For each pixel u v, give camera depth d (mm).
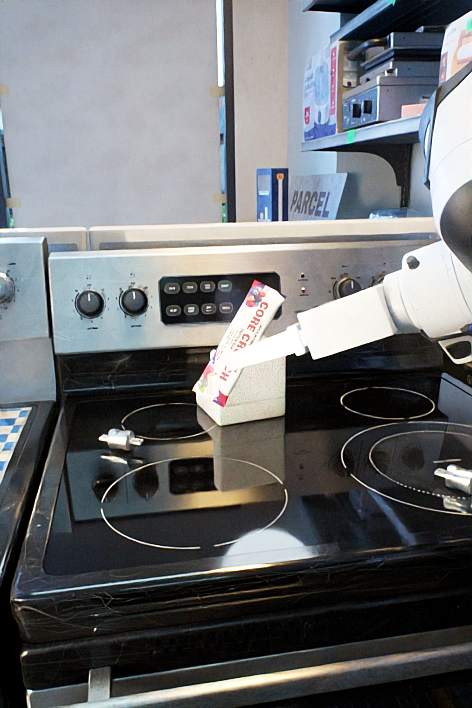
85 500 761
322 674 603
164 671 639
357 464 845
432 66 1682
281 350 654
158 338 1099
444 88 531
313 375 1206
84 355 1123
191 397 1122
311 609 652
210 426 986
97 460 871
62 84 2997
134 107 3078
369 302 588
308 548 650
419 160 2331
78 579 606
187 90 3096
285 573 623
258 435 948
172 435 954
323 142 2058
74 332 1074
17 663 669
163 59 3040
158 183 3194
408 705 1216
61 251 1226
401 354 1237
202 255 1109
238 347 711
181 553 648
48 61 2960
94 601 592
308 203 2745
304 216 2769
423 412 1030
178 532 687
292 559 632
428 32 1658
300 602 641
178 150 3167
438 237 1340
